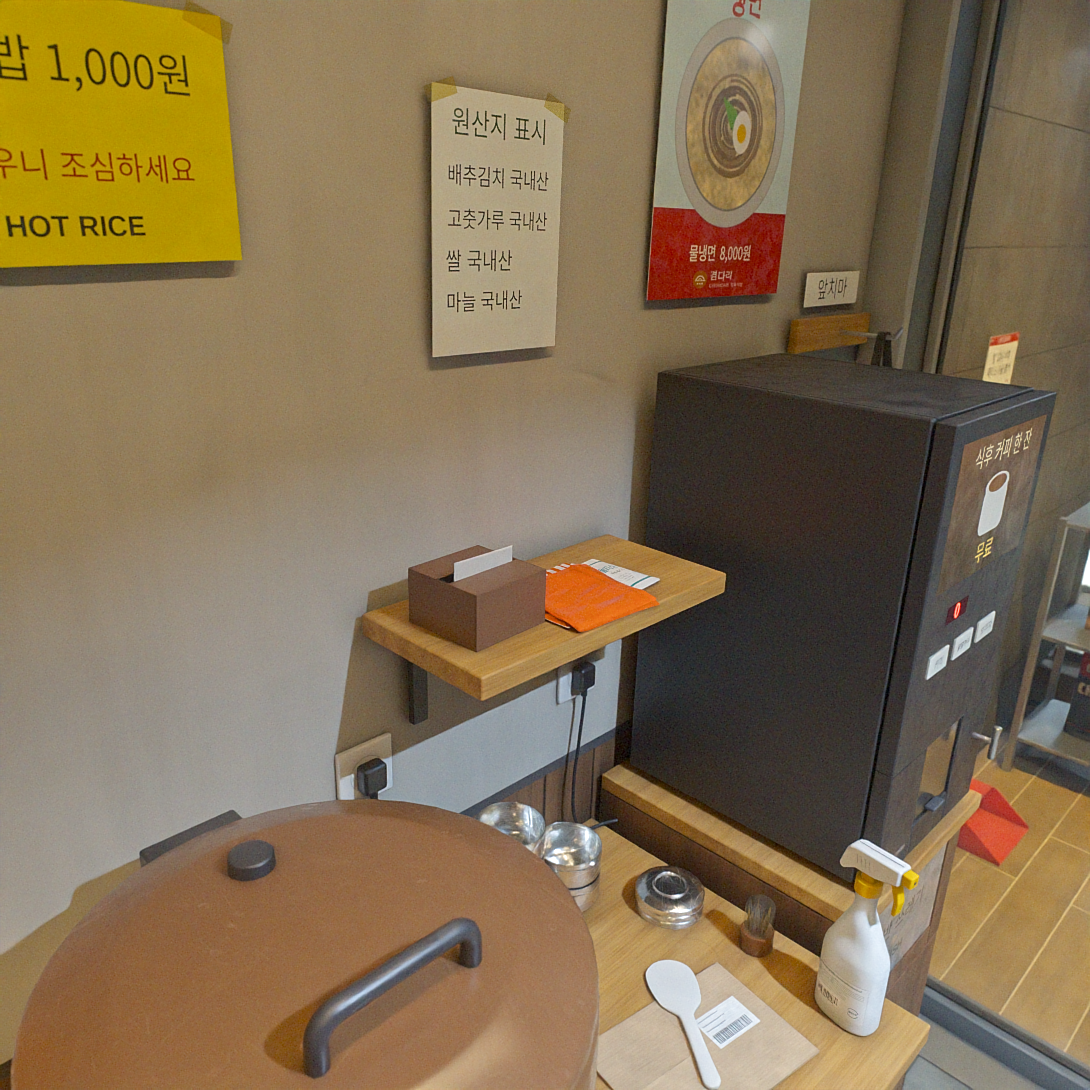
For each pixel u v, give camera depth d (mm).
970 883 2740
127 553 908
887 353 1730
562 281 1238
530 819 1323
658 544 1445
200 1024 663
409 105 1002
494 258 1126
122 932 748
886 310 1828
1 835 891
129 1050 643
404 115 1001
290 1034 657
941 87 1668
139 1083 621
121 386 862
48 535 850
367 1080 626
